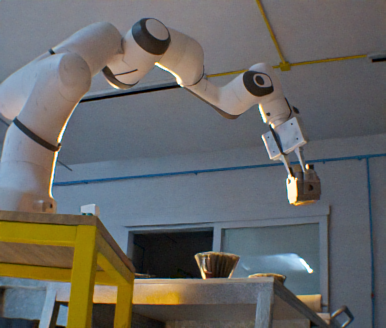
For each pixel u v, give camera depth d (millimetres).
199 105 4867
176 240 9064
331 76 4271
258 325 1156
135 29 1334
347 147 5203
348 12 3519
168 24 3805
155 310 1759
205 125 5220
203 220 5402
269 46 3968
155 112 5040
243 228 5288
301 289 4854
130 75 1401
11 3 3637
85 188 6151
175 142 5613
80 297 802
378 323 4478
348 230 4898
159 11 3673
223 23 3754
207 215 5407
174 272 8858
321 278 4770
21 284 1809
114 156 6046
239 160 5581
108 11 3698
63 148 5929
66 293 1377
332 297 4720
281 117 1643
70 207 6130
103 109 5043
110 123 5302
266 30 3791
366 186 4988
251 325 1852
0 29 3929
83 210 1929
